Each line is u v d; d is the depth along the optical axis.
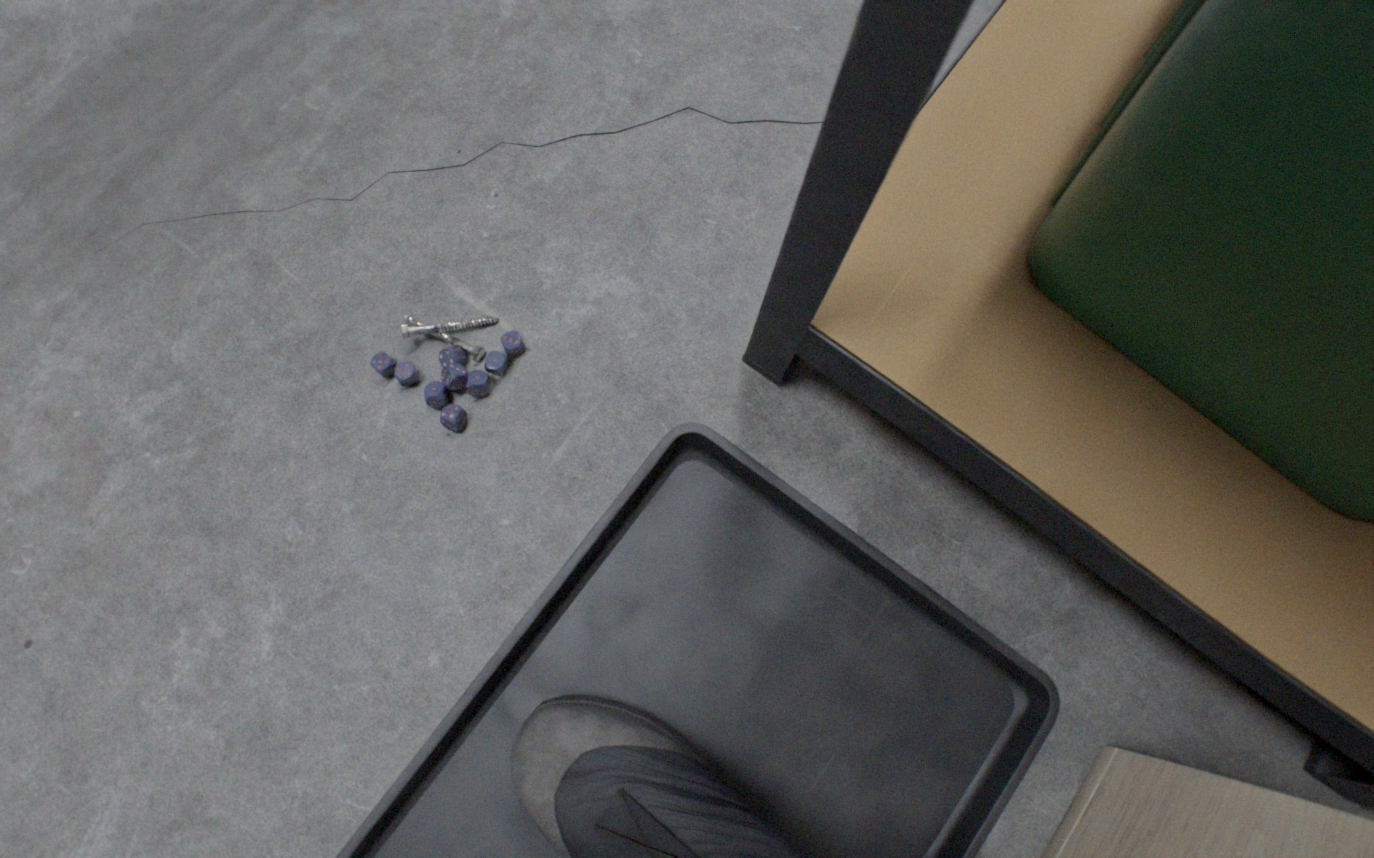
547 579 0.518
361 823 0.470
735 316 0.575
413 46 0.651
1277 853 0.319
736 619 0.508
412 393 0.556
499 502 0.533
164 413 0.550
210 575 0.515
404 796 0.462
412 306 0.576
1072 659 0.504
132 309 0.575
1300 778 0.479
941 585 0.519
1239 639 0.404
